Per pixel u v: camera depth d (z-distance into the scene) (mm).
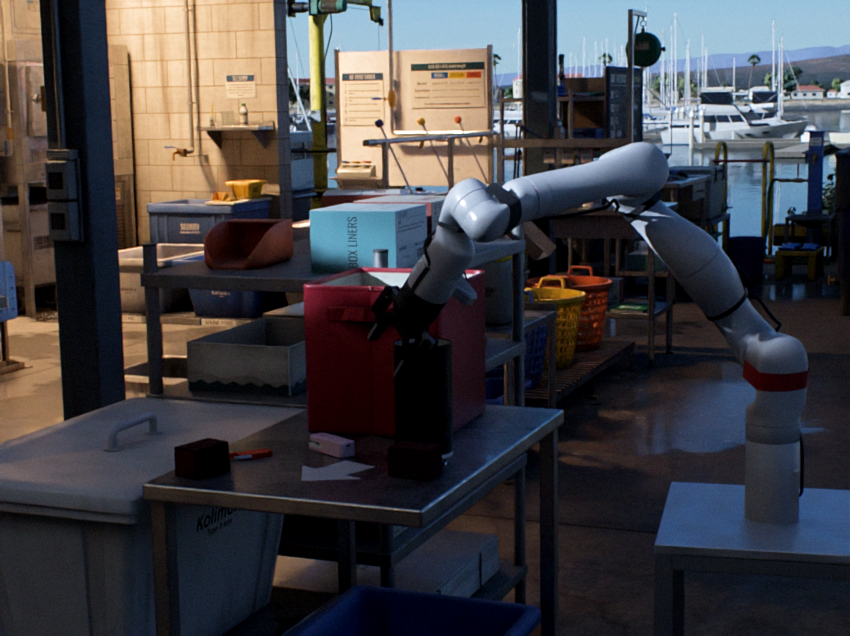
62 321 4313
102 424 2914
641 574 4418
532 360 6719
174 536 2356
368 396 2606
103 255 4289
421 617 2886
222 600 2789
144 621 2527
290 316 3625
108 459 2623
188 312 6041
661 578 2364
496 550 3906
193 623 2693
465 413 2689
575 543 4737
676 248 2378
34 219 10272
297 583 3538
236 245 3444
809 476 5530
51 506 2418
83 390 4322
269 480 2324
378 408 2602
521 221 2220
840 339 8633
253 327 3552
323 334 2612
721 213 11756
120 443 2747
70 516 2407
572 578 4390
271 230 3276
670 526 2455
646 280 11599
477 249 3600
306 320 2619
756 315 2478
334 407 2629
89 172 4207
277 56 10666
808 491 2661
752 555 2323
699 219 11470
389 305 2385
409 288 2272
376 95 8154
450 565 3657
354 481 2310
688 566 2352
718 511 2540
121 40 11100
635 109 10936
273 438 2617
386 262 2987
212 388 3249
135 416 2759
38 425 6634
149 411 2803
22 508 2442
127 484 2447
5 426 6624
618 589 4286
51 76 4198
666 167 2333
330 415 2634
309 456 2479
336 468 2389
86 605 2495
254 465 2423
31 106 9916
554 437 2807
